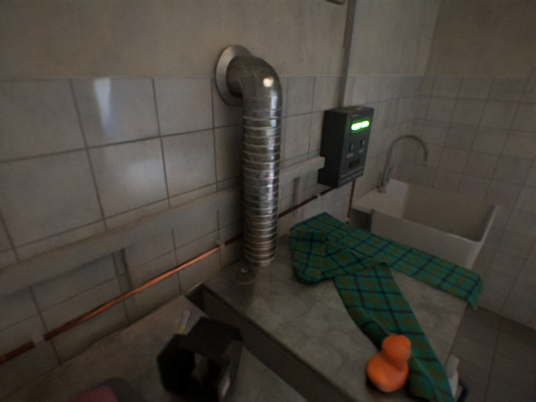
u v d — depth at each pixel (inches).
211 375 22.33
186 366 20.99
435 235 52.90
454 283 32.57
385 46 54.02
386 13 50.56
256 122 27.73
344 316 28.14
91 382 21.83
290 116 38.81
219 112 29.86
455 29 67.78
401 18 55.54
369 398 21.15
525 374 63.56
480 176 72.81
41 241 21.34
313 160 44.45
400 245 39.43
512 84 63.85
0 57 17.16
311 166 43.79
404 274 34.13
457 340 71.29
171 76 24.95
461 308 29.39
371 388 21.82
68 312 24.38
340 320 27.68
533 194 67.00
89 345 26.72
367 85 52.68
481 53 65.97
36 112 18.93
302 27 35.75
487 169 71.42
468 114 70.69
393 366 21.45
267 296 30.41
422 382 21.00
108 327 27.64
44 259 20.69
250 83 26.62
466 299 30.32
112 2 20.47
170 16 23.69
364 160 51.22
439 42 70.52
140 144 24.70
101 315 26.72
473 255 50.08
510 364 65.68
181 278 32.76
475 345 70.08
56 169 20.70
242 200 36.56
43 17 18.04
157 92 24.47
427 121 77.04
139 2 21.72
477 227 66.61
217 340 19.75
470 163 73.40
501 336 72.63
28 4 17.38
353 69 47.85
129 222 26.07
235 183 34.71
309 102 40.99
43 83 18.76
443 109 73.83
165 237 29.47
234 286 31.71
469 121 70.97
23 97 18.24
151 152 25.65
